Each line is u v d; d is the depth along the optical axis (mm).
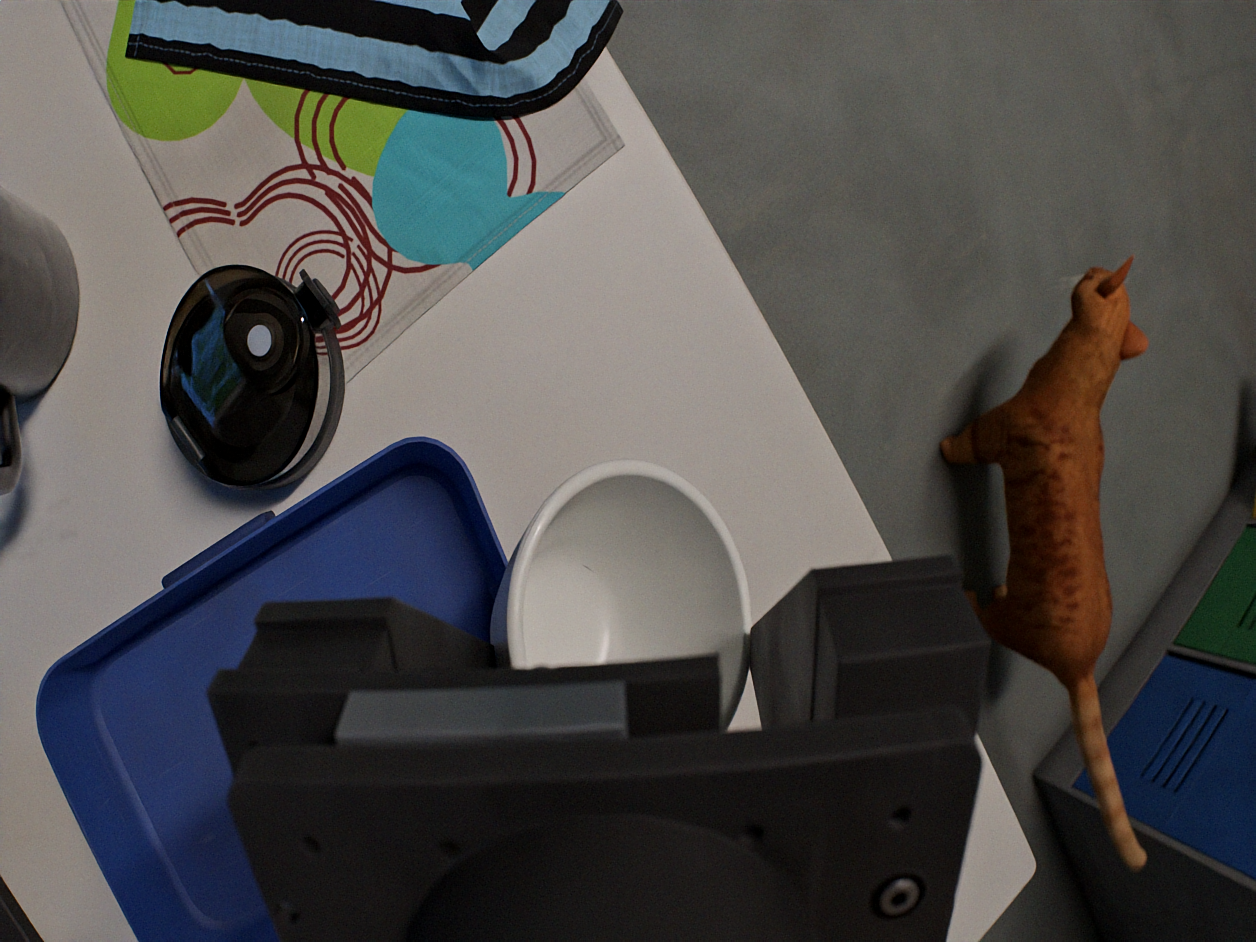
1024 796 1263
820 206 1170
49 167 316
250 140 334
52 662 320
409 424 352
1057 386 964
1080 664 986
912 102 1201
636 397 371
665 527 235
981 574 1234
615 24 379
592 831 97
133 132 323
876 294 1189
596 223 366
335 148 342
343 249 343
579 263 365
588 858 93
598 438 368
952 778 96
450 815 99
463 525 353
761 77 1150
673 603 246
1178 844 930
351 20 333
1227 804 908
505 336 359
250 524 298
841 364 1179
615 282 368
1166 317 1317
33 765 318
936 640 116
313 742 116
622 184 368
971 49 1224
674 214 373
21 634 317
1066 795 1179
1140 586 1309
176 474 332
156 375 329
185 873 329
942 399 1214
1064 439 963
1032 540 1017
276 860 104
